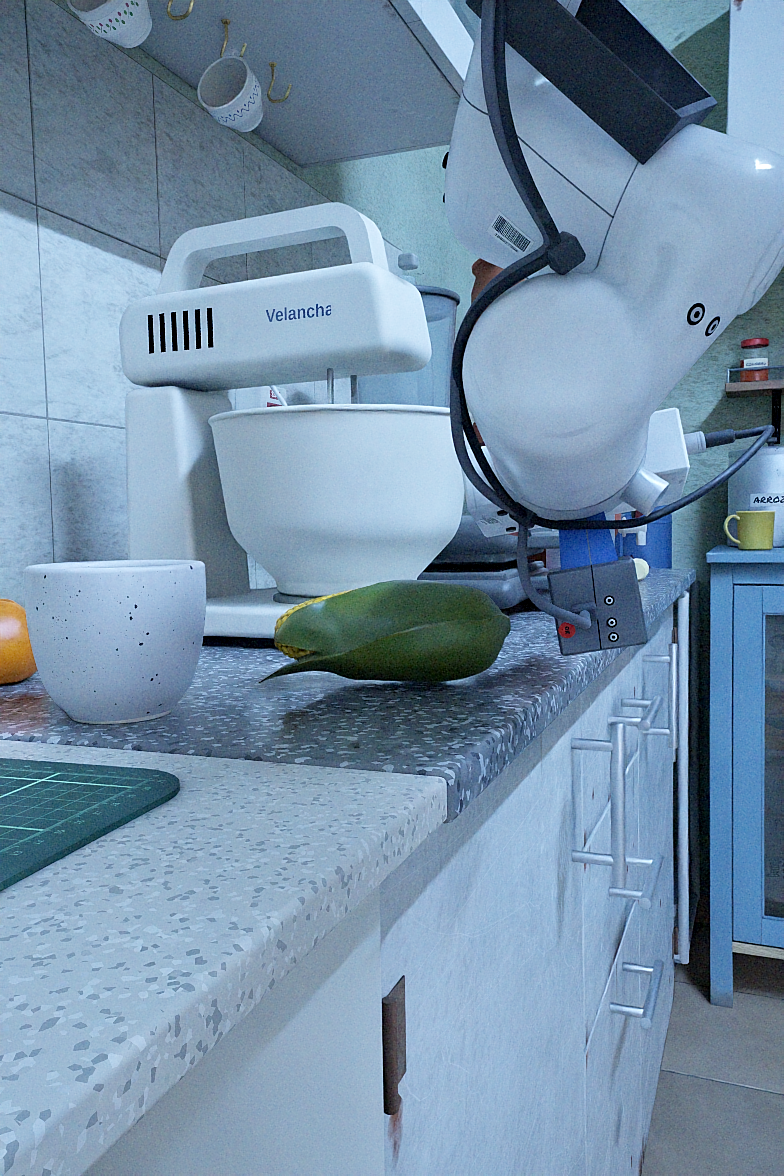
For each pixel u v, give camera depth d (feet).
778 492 6.409
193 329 2.646
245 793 1.181
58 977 0.721
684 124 1.207
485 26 1.141
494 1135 1.926
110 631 1.519
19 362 2.979
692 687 7.170
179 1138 0.840
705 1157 4.805
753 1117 5.110
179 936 0.785
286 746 1.416
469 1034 1.760
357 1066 1.202
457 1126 1.695
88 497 3.277
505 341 1.212
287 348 2.530
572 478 1.322
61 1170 0.568
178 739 1.474
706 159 1.187
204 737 1.484
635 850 3.977
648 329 1.187
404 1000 1.430
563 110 1.239
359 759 1.333
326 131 4.337
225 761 1.336
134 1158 0.781
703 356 7.154
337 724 1.558
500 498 1.530
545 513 1.549
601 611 1.534
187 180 3.821
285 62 3.684
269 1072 0.989
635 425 1.242
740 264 1.192
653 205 1.193
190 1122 0.855
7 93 2.934
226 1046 0.910
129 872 0.927
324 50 3.596
